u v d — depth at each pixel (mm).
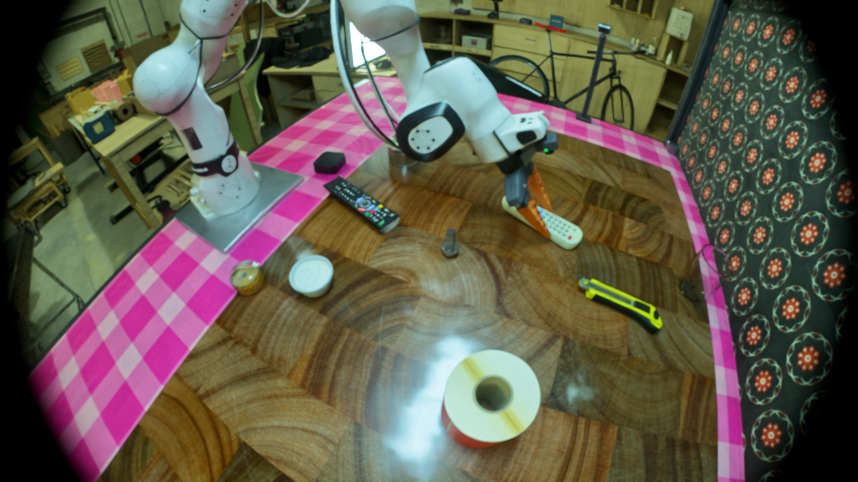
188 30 365
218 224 577
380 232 576
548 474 282
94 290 1306
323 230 579
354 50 1646
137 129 1011
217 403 330
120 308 418
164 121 1113
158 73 314
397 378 384
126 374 329
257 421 323
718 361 352
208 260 520
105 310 408
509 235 570
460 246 551
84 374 306
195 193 582
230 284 483
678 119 792
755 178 402
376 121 915
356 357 404
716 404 301
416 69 493
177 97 364
